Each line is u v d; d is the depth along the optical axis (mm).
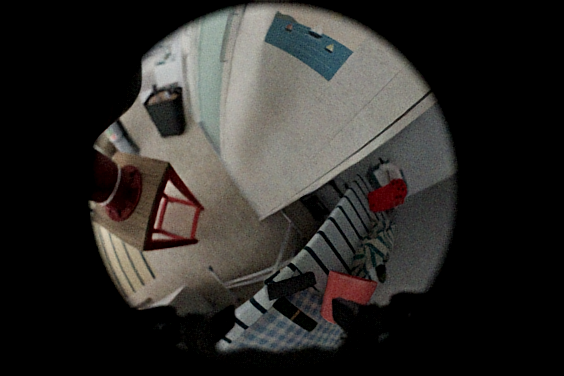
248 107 435
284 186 533
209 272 782
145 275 523
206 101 785
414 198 464
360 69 131
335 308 60
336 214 289
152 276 554
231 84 421
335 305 61
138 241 207
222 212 1006
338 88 190
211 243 879
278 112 349
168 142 1016
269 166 552
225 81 425
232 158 854
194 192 972
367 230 315
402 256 308
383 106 141
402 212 496
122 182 187
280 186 570
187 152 1067
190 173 1013
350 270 244
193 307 464
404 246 335
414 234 323
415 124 333
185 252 769
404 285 201
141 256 572
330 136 274
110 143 537
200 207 835
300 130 331
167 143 1008
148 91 881
